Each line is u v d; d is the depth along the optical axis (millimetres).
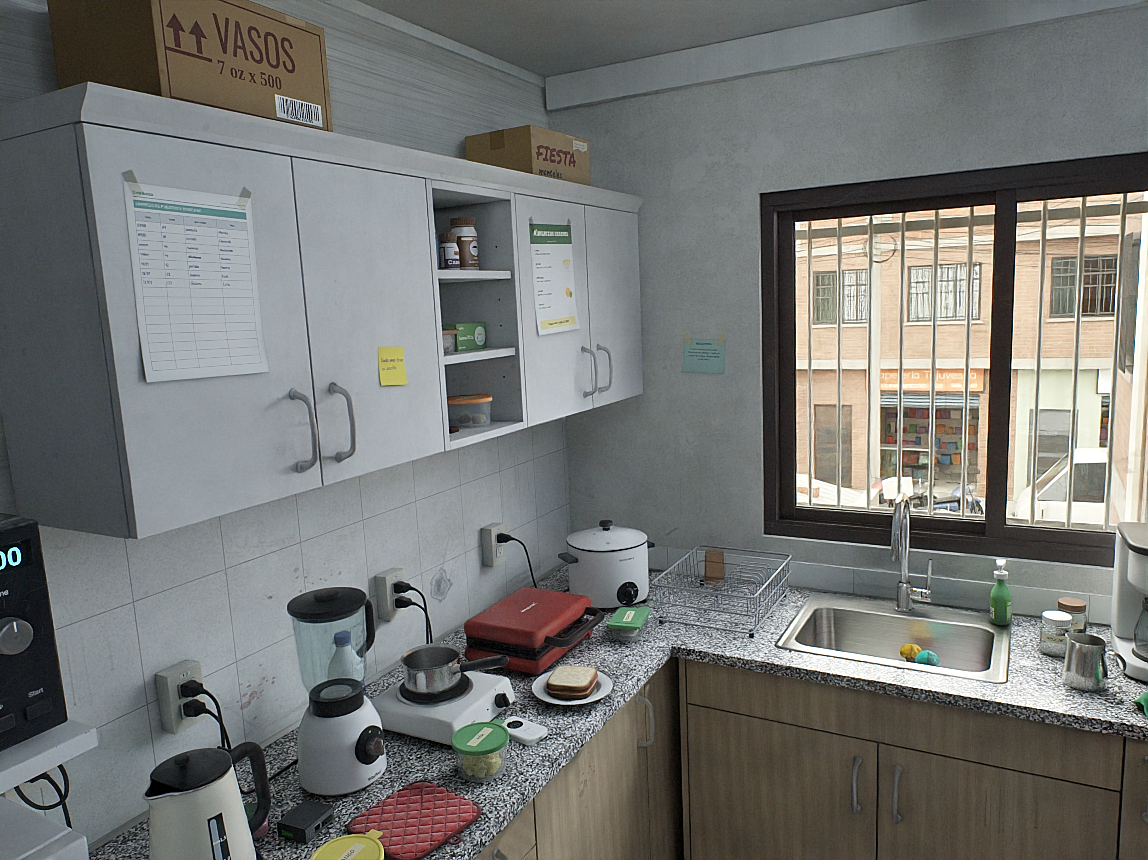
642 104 2582
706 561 2641
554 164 2265
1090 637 1889
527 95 2626
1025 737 1838
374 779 1604
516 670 2053
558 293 2205
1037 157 2101
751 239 2484
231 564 1700
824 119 2332
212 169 1273
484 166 1852
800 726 2096
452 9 2036
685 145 2536
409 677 1811
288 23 1431
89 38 1271
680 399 2677
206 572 1649
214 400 1290
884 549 2440
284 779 1646
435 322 1762
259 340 1358
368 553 2053
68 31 1290
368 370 1587
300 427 1444
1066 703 1794
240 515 1716
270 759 1723
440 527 2301
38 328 1222
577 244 2288
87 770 1452
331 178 1487
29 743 1028
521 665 2037
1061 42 2039
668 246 2614
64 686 1412
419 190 1698
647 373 2719
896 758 1986
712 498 2678
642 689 2133
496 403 2108
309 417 1410
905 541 2310
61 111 1113
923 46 2185
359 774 1579
